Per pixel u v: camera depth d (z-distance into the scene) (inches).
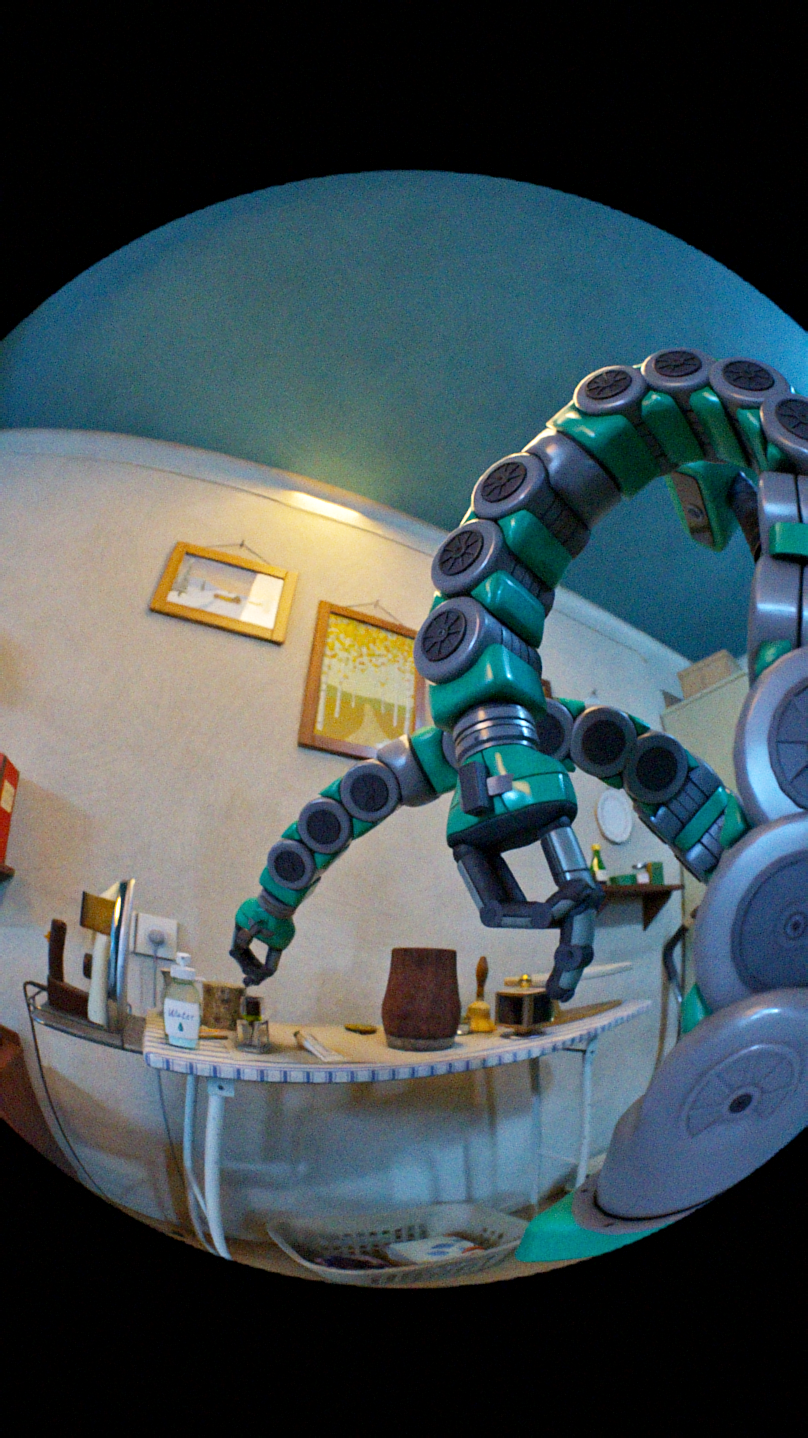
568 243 21.96
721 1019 5.01
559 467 13.47
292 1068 19.52
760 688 6.89
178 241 17.38
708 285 19.17
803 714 6.04
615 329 32.79
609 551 65.83
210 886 36.88
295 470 55.36
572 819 11.69
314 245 24.78
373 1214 25.19
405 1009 26.41
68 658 36.81
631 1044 50.47
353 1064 21.70
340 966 39.38
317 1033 29.35
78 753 34.89
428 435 50.49
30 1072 20.04
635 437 12.51
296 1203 25.51
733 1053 4.43
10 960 24.84
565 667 68.82
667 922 61.34
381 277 30.11
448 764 23.12
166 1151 23.38
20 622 34.87
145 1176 19.74
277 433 49.73
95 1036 16.86
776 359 25.40
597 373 12.85
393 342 38.50
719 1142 3.35
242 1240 17.62
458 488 57.99
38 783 32.08
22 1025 22.49
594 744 21.54
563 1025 32.31
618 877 54.22
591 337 34.75
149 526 45.32
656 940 58.98
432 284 30.96
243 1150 27.21
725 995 5.51
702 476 16.64
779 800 6.11
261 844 40.35
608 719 21.41
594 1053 30.94
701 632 80.94
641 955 56.60
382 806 23.54
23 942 26.36
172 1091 27.44
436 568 15.62
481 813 11.84
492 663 13.14
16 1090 13.90
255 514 52.67
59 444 41.84
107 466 44.78
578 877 10.36
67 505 40.71
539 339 36.48
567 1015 34.26
